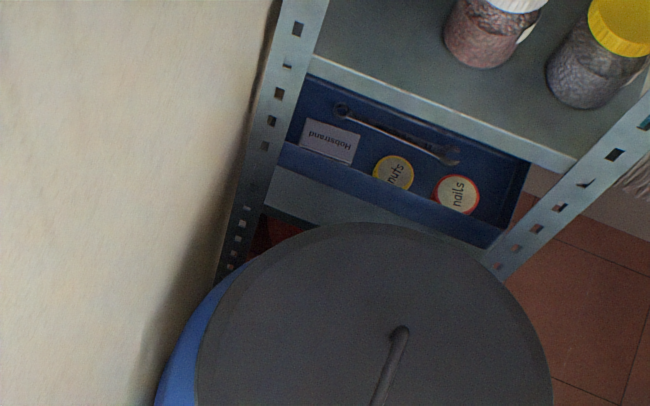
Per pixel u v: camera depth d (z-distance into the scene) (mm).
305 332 811
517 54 809
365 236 839
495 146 811
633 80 806
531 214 877
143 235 635
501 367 808
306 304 819
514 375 806
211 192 944
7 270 352
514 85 801
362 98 1129
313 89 1133
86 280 508
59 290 454
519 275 1858
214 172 894
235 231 1189
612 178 779
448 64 804
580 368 1807
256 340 808
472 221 1036
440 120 810
